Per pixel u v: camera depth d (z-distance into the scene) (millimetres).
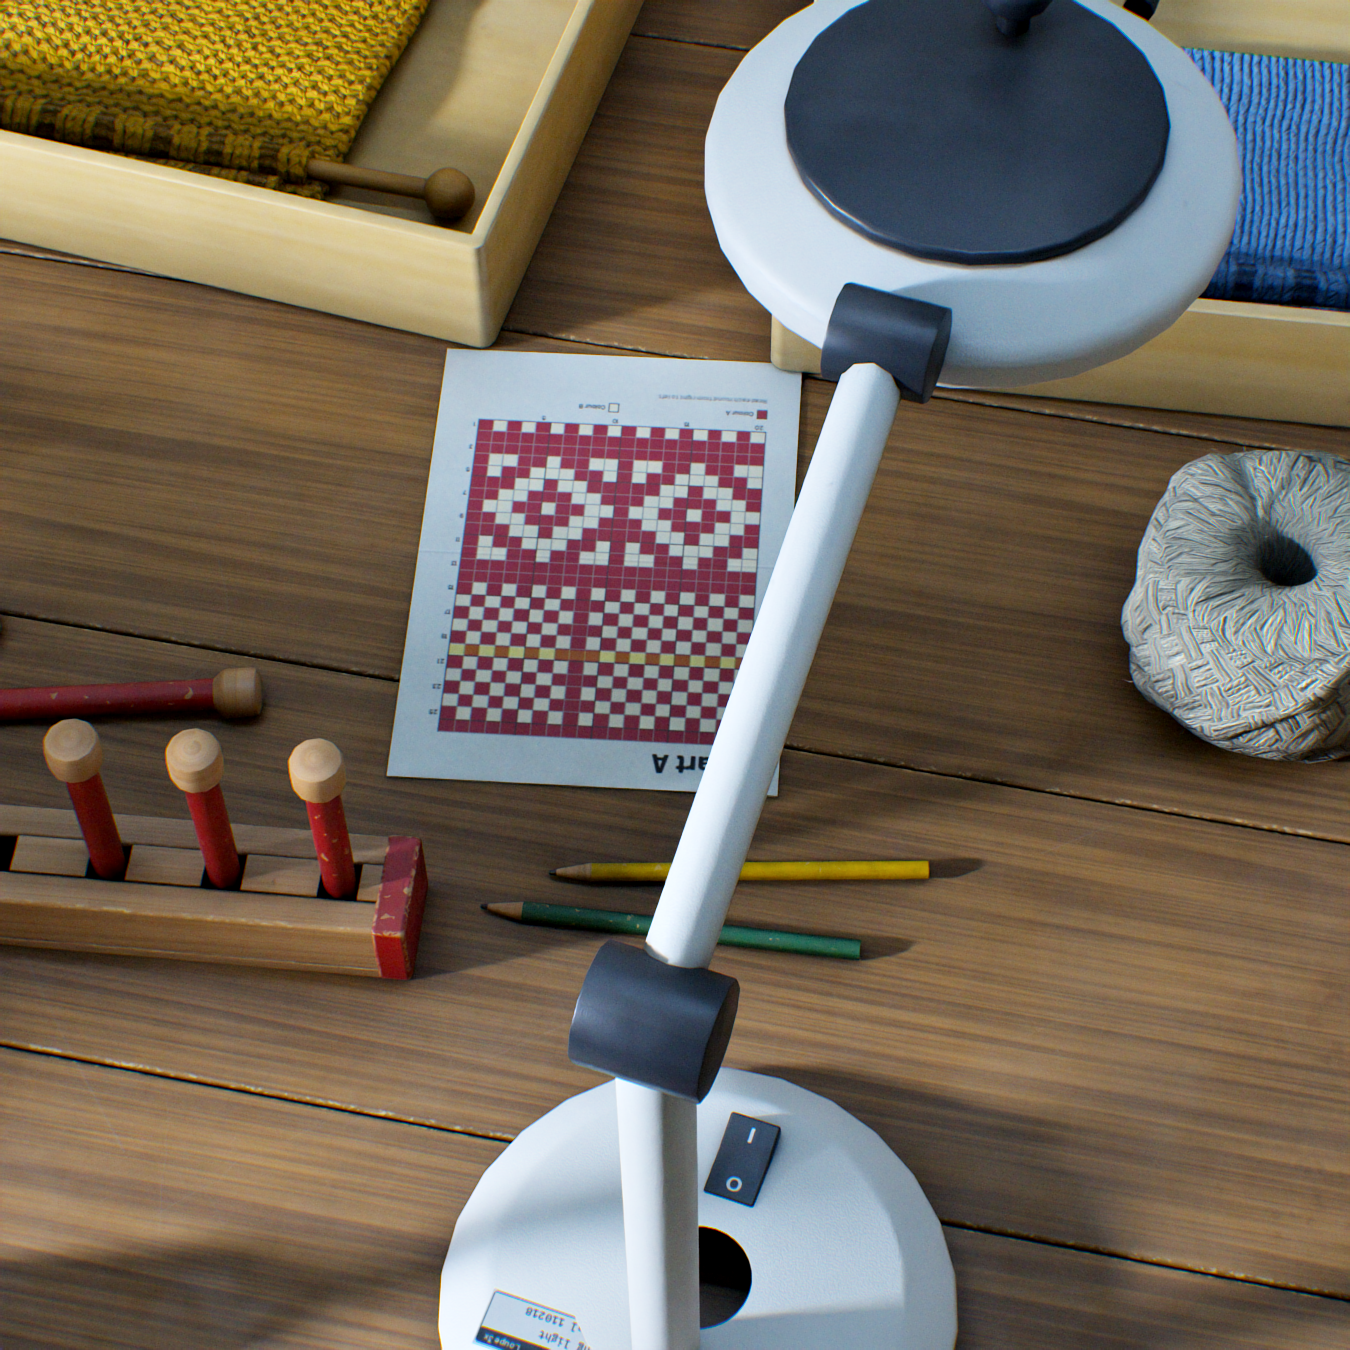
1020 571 1207
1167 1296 1036
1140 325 863
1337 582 1117
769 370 1264
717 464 1237
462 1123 1075
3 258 1305
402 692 1176
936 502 1226
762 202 880
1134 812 1144
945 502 1226
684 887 797
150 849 1100
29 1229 1054
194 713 1173
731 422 1249
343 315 1280
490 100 1344
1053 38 899
